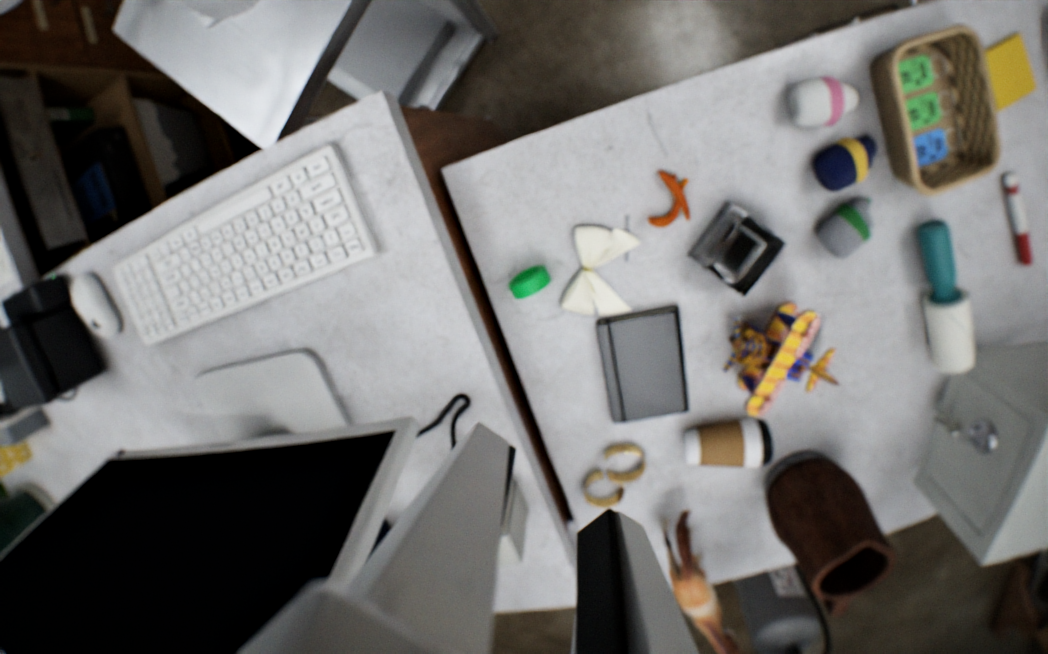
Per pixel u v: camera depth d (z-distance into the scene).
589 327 0.549
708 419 0.544
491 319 0.581
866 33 0.405
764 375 0.443
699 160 0.480
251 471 0.418
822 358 0.460
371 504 0.325
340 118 0.481
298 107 0.603
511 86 1.314
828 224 0.442
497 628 1.870
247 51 0.585
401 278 0.508
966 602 1.342
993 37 0.362
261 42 0.578
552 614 1.776
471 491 0.058
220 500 0.383
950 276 0.398
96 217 1.076
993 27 0.359
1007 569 1.262
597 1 1.208
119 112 1.102
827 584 0.401
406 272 0.506
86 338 0.647
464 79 1.337
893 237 0.445
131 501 0.420
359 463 0.380
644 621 0.051
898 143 0.397
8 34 0.751
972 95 0.363
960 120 0.389
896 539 1.360
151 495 0.422
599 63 1.248
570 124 0.501
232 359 0.593
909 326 0.460
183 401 0.639
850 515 0.397
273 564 0.286
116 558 0.328
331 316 0.540
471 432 0.072
